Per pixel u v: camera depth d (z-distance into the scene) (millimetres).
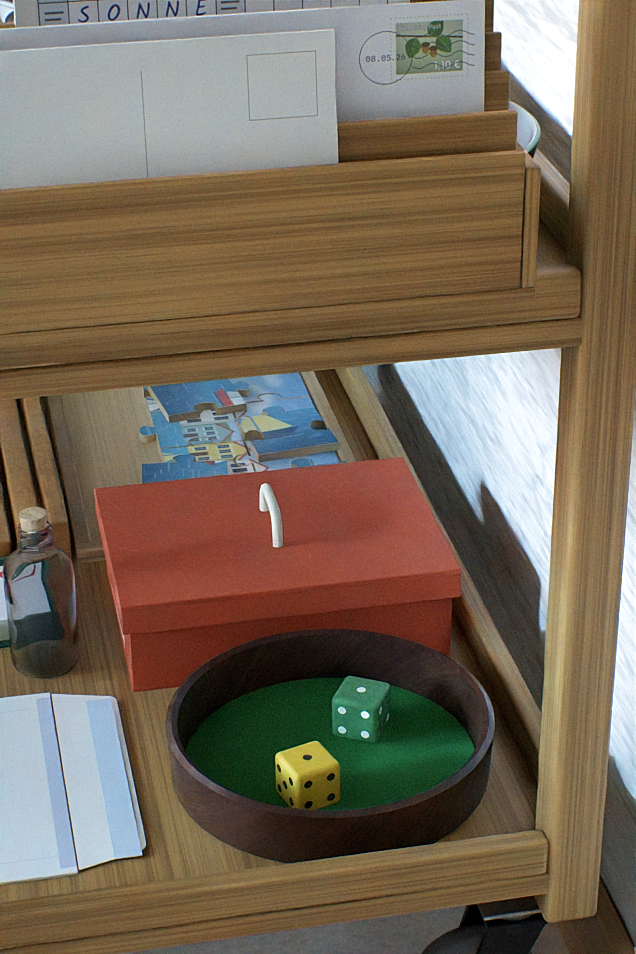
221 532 1189
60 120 732
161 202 743
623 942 1066
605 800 1093
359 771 1075
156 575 1147
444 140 767
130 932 974
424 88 766
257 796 1056
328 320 838
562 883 1013
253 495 1228
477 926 1067
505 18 1123
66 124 733
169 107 739
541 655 1189
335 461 1376
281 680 1148
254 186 747
